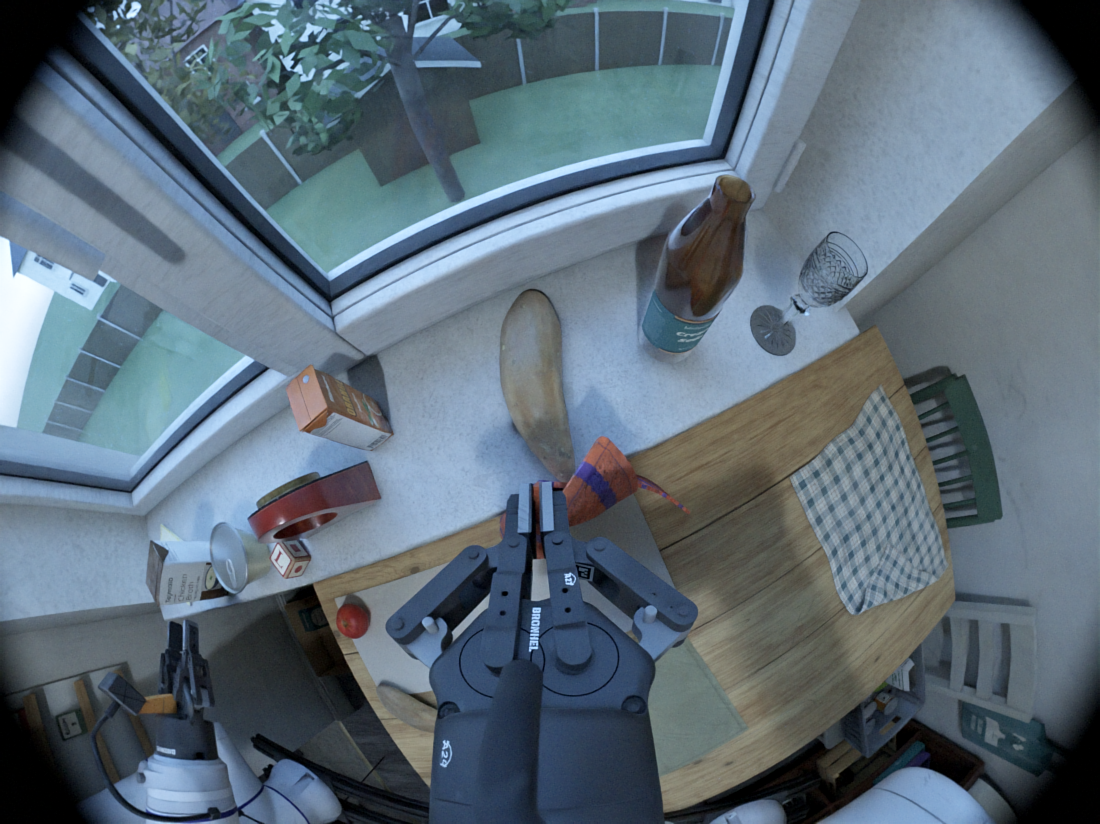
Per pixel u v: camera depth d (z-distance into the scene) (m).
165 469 0.324
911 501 0.507
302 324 0.249
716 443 0.574
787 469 0.554
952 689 0.380
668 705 0.473
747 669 0.476
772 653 0.478
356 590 0.553
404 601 0.543
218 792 0.098
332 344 0.294
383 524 0.342
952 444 0.537
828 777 0.652
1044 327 0.202
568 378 0.363
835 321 0.359
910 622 0.438
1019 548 0.295
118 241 0.077
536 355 0.314
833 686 0.436
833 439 0.555
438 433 0.359
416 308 0.310
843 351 0.593
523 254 0.305
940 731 0.415
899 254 0.225
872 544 0.501
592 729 0.073
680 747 0.445
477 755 0.066
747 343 0.360
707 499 0.555
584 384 0.361
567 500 0.216
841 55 0.137
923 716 0.531
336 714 0.992
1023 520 0.291
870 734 0.498
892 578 0.472
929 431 0.621
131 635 0.361
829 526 0.520
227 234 0.146
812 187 0.295
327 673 1.050
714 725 0.451
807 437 0.563
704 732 0.449
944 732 0.394
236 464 0.368
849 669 0.440
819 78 0.156
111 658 0.260
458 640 0.121
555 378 0.319
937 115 0.096
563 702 0.098
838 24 0.095
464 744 0.070
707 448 0.573
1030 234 0.172
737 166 0.294
